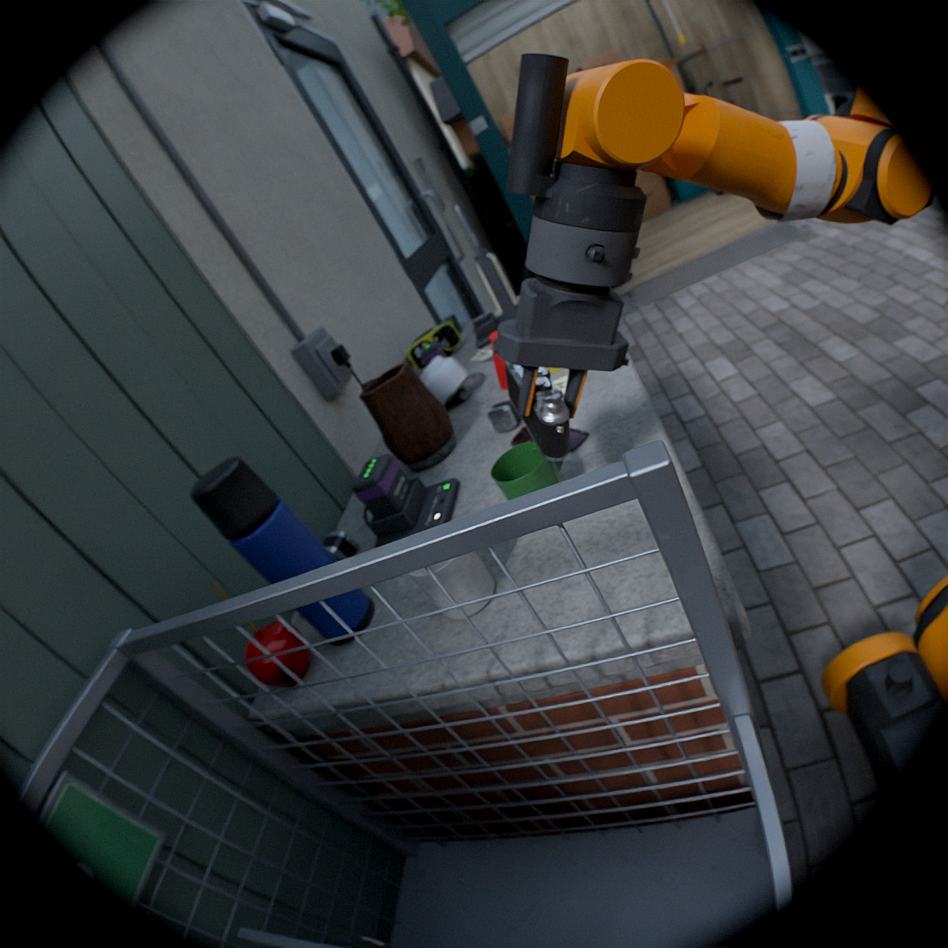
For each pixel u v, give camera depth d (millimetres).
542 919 550
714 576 410
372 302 1407
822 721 885
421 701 447
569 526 560
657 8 4074
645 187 4510
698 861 519
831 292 2057
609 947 486
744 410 1772
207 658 578
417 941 592
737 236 3124
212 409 739
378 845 700
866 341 1682
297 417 917
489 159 2998
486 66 4747
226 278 857
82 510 504
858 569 1084
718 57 3505
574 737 539
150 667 473
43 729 388
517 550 574
